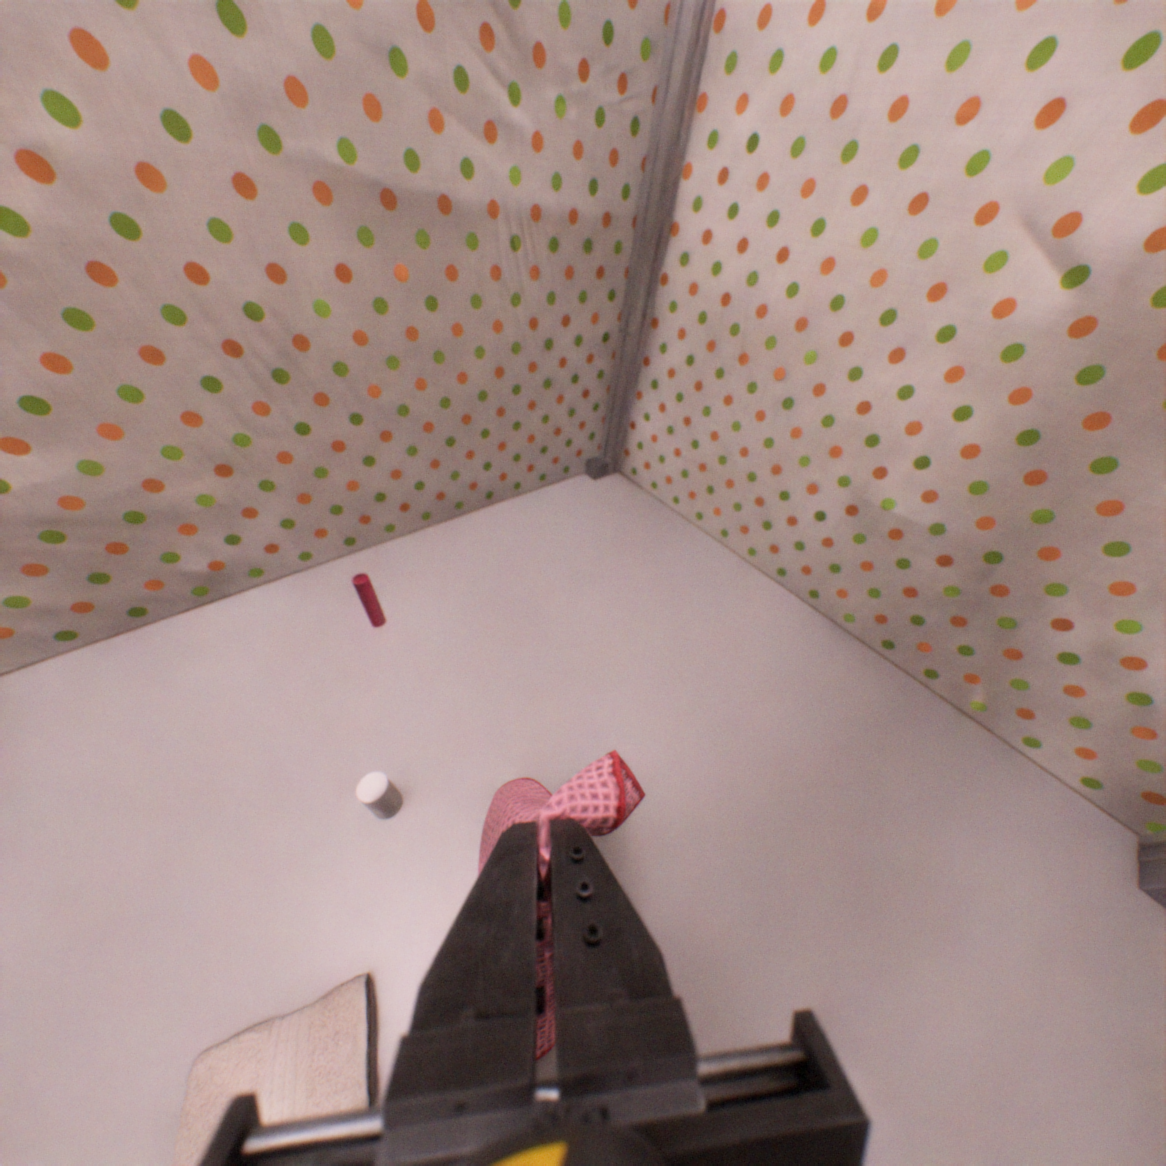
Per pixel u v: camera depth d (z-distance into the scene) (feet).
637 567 2.359
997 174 1.226
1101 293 1.172
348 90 1.192
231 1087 0.884
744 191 1.740
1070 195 1.146
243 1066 0.909
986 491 1.535
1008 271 1.284
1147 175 1.049
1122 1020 1.206
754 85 1.574
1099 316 1.190
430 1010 0.358
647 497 2.896
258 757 1.422
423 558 2.202
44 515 1.325
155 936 1.089
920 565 1.802
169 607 1.741
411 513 2.250
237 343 1.371
